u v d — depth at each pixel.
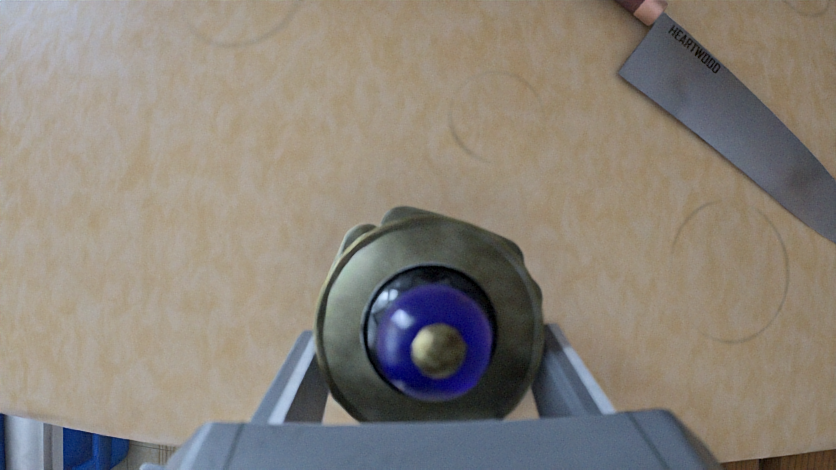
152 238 0.204
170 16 0.217
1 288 0.197
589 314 0.210
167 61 0.214
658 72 0.219
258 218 0.208
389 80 0.218
